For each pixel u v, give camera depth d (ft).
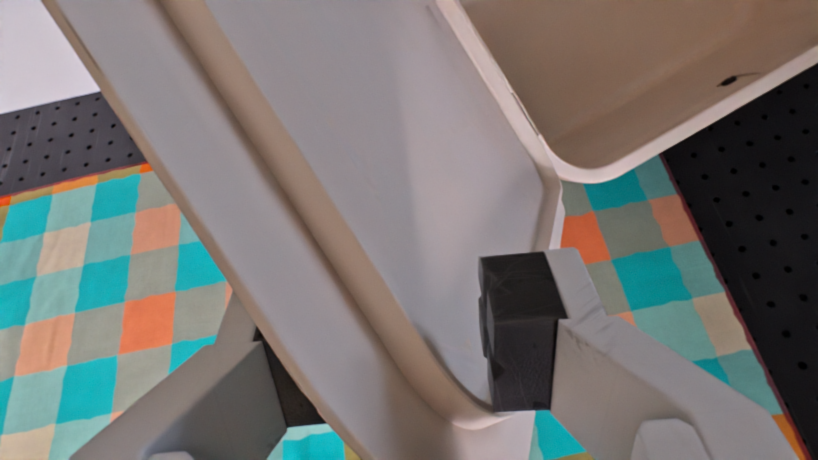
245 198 0.240
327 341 0.238
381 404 0.247
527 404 0.282
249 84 0.257
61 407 1.688
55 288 1.904
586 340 0.238
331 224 0.263
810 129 1.781
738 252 1.620
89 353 1.764
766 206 1.676
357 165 0.357
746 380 1.448
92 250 1.959
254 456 0.266
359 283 0.266
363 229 0.320
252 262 0.224
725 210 1.689
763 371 1.453
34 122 2.330
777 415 1.399
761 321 1.517
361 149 0.374
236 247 0.221
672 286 1.596
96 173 2.135
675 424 0.199
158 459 0.203
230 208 0.229
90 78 2.306
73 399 1.696
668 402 0.209
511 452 0.323
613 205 1.749
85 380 1.721
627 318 1.571
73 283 1.903
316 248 0.264
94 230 2.001
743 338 1.500
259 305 0.216
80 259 1.948
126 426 0.217
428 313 0.335
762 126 1.812
